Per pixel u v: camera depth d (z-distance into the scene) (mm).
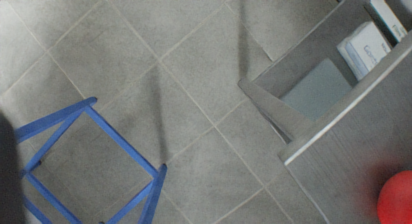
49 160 1343
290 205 1197
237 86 1201
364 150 326
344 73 919
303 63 939
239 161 1219
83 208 1337
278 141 1189
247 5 1173
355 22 901
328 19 916
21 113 1348
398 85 314
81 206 1338
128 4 1243
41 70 1319
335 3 1116
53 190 1352
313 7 1132
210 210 1250
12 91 1347
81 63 1289
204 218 1256
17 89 1343
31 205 568
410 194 273
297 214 1195
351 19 903
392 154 320
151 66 1248
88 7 1268
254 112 1197
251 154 1210
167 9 1221
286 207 1200
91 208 1330
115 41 1261
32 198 1372
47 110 1327
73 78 1299
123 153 1289
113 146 1293
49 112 1327
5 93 1355
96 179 1316
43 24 1303
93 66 1282
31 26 1313
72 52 1292
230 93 1207
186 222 1269
